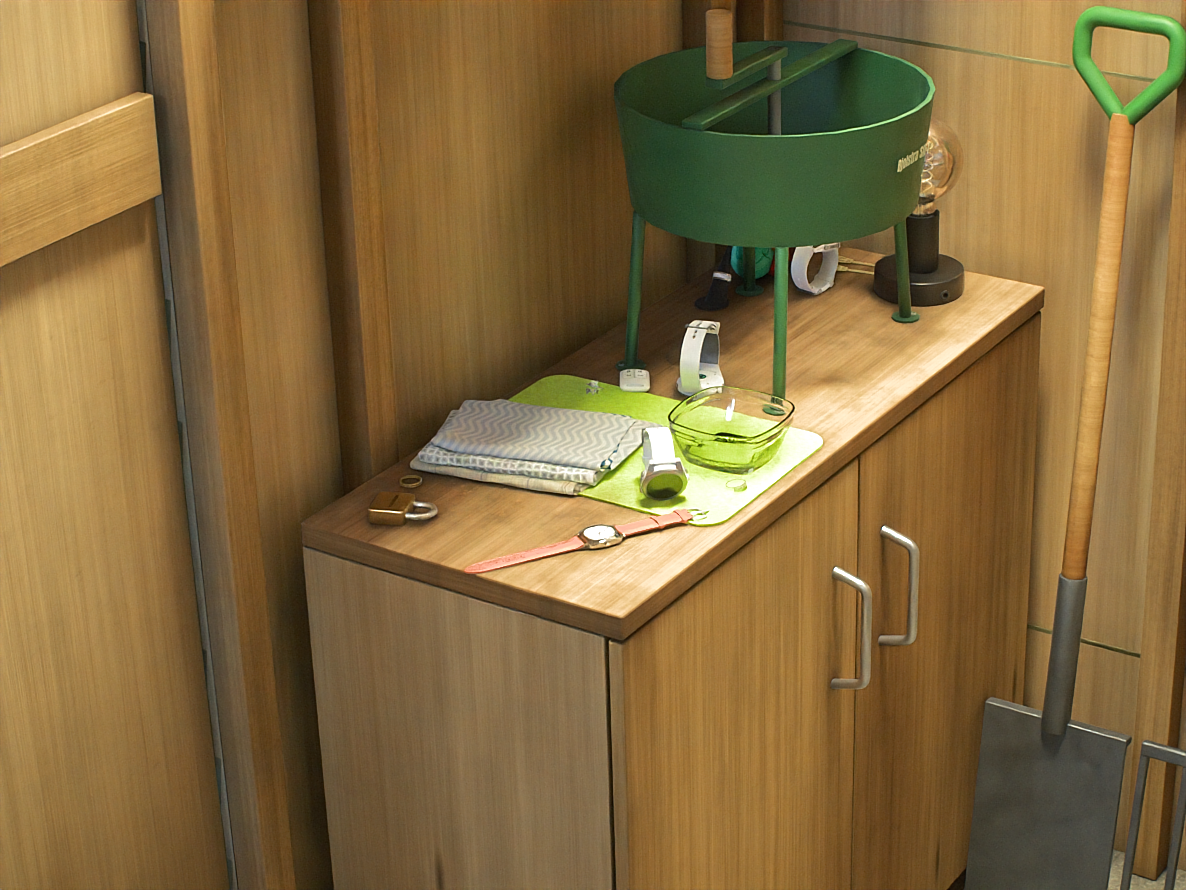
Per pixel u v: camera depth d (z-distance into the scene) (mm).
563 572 2319
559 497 2456
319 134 2387
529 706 2345
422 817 2482
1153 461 2961
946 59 2917
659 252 2964
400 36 2466
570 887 2404
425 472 2513
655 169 2584
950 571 2849
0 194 2039
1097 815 2963
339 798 2540
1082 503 2873
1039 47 2846
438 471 2503
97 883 2350
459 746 2416
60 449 2190
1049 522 3071
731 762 2488
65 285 2153
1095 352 2819
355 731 2489
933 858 2993
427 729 2432
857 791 2761
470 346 2679
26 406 2143
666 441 2416
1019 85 2878
